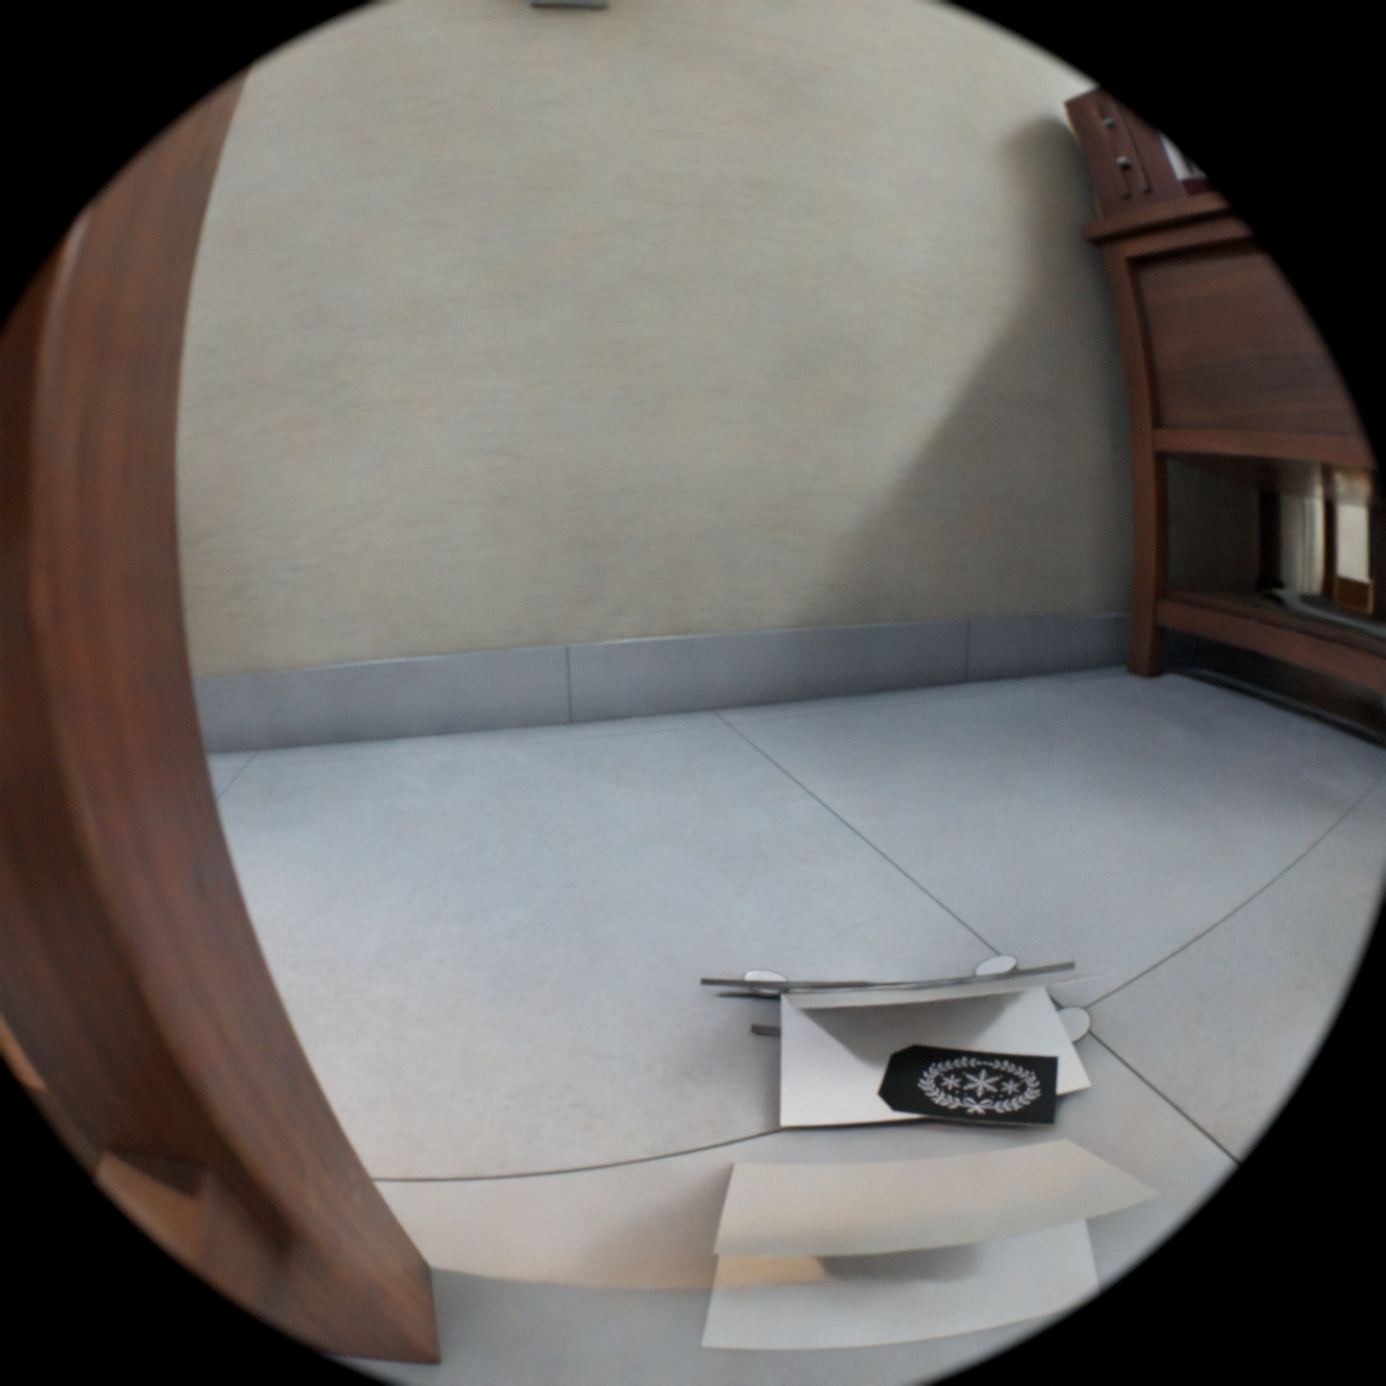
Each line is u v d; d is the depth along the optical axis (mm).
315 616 783
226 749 779
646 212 750
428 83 613
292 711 792
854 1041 305
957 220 843
